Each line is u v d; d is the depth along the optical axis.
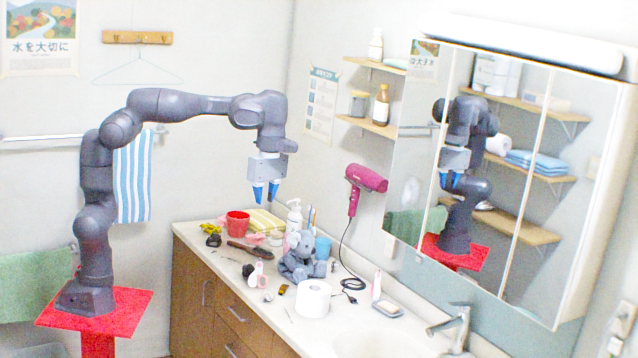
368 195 2.430
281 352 2.099
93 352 2.206
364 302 2.291
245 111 1.845
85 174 1.954
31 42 2.236
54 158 2.460
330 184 2.643
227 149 2.843
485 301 1.945
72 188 2.547
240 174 2.928
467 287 2.008
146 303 2.244
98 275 2.087
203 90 2.672
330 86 2.557
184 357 2.914
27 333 2.686
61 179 2.508
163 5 2.438
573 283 1.525
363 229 2.480
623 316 1.484
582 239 1.470
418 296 2.214
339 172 2.578
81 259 2.082
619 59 1.330
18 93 2.289
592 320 1.614
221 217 2.875
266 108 1.851
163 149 2.686
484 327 1.958
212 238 2.695
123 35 2.391
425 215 1.954
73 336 2.809
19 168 2.402
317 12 2.577
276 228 2.818
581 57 1.385
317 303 2.122
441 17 1.776
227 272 2.414
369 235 2.451
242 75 2.736
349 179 2.393
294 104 2.815
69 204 2.566
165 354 3.108
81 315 2.106
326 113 2.604
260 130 1.887
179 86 2.611
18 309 2.512
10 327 2.634
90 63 2.385
